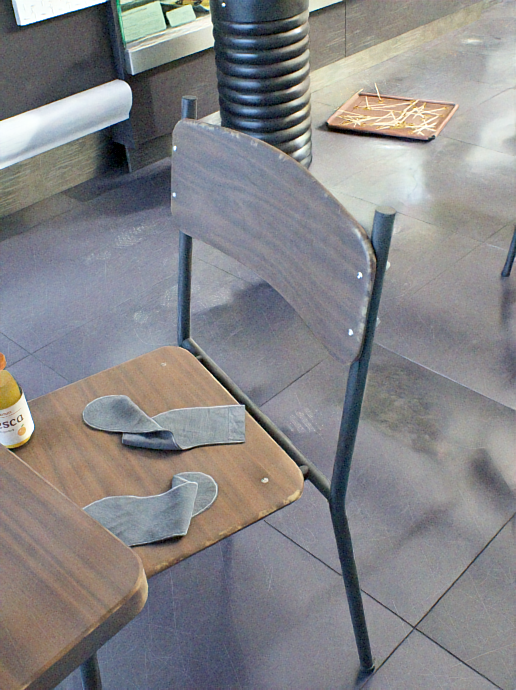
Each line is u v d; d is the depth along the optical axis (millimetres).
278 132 2638
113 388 1200
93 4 2478
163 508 993
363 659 1263
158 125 2868
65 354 2037
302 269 953
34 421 1151
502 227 2421
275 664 1312
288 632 1359
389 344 1987
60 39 2472
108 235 2532
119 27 2568
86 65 2576
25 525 610
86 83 2603
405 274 2242
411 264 2282
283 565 1471
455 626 1347
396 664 1298
